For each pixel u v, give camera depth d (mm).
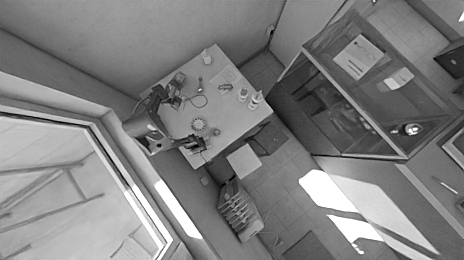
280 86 1236
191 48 1045
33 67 467
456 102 1752
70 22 549
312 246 1524
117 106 786
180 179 849
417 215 889
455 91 1748
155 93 626
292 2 1201
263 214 1573
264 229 1552
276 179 1624
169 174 773
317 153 1462
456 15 1716
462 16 1689
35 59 498
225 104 975
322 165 1504
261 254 1225
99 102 660
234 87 991
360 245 1533
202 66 1012
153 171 679
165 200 661
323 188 1611
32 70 455
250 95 984
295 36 1384
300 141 1662
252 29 1316
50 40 556
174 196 670
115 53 745
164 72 1077
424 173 711
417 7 1903
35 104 476
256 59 1824
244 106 973
